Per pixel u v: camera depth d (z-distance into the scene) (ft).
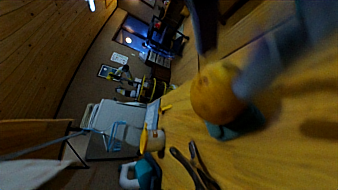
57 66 4.063
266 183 0.262
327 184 0.166
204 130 0.582
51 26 3.070
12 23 2.011
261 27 2.490
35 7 2.337
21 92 2.569
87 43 6.146
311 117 0.215
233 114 0.272
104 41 7.311
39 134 0.866
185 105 0.855
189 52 6.518
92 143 1.841
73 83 5.502
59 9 3.135
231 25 3.583
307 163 0.198
